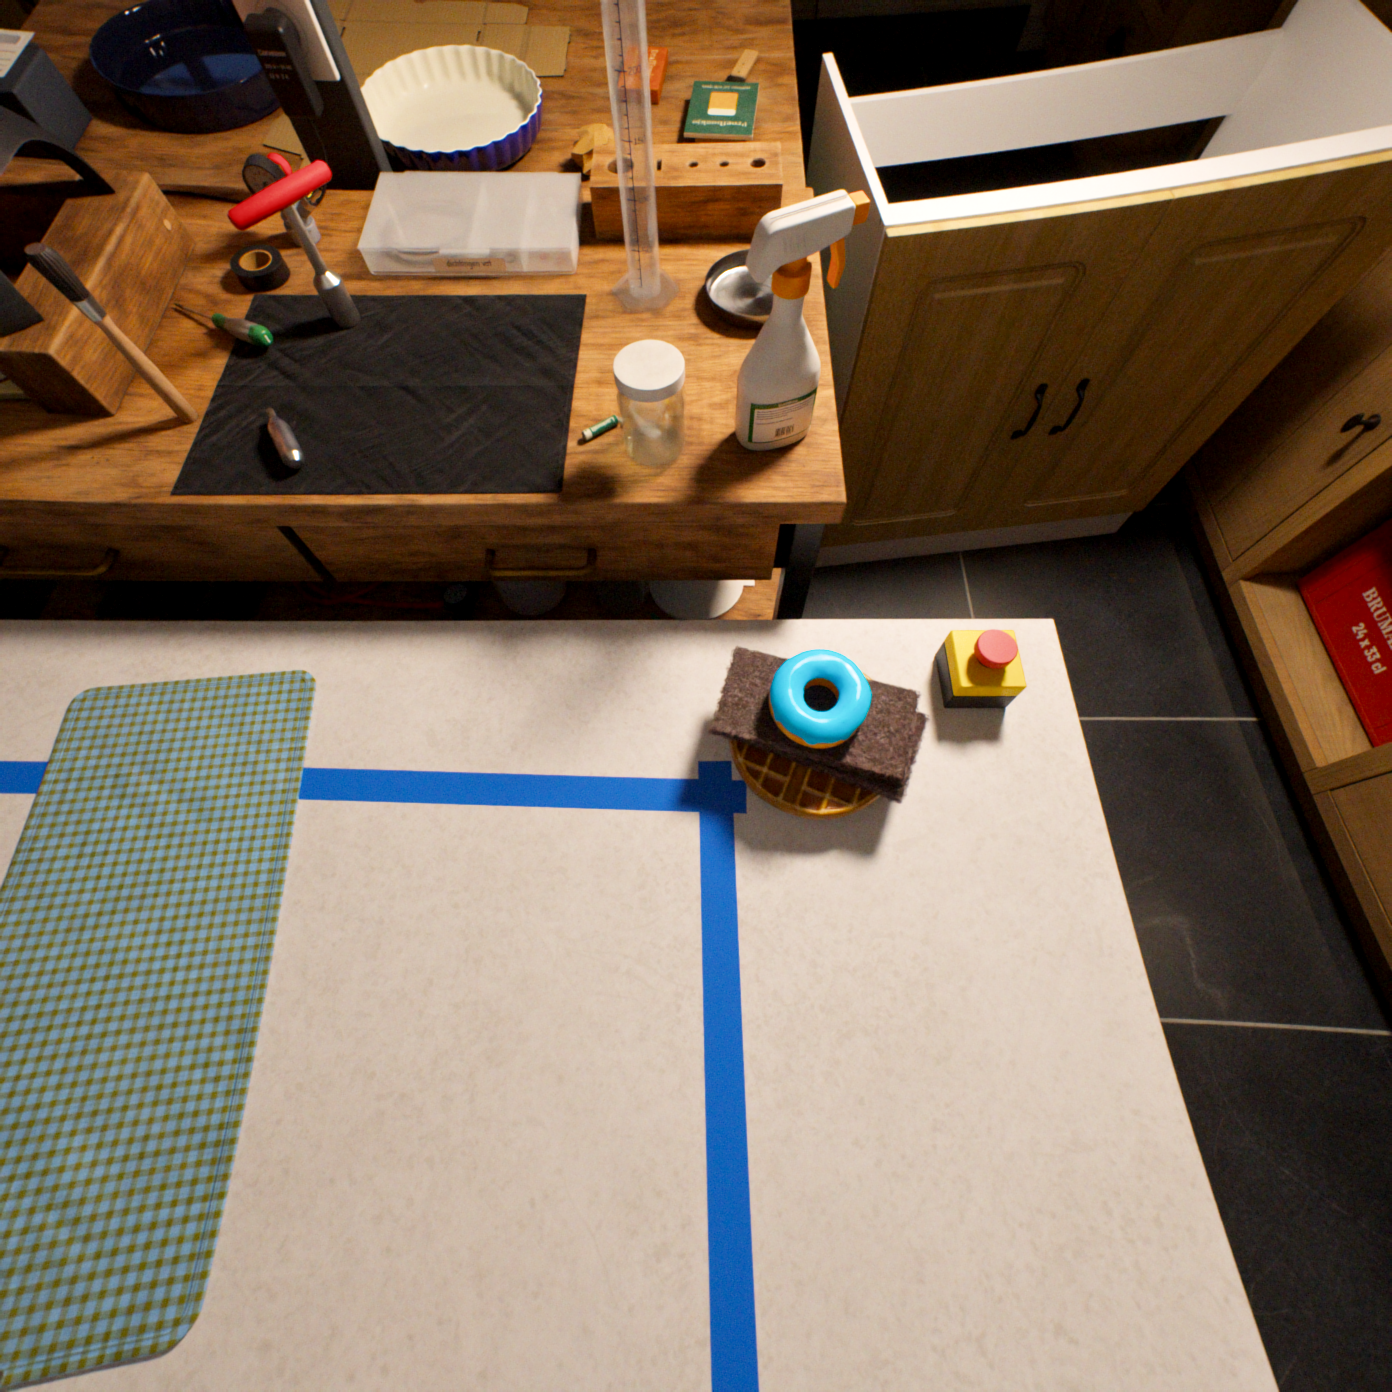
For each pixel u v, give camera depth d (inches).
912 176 93.35
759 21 47.87
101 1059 23.93
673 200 32.90
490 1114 23.00
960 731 28.52
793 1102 22.97
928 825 26.87
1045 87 47.77
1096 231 38.80
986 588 65.22
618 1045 23.80
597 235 34.40
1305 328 47.22
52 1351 20.93
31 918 25.99
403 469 28.36
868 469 54.17
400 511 27.98
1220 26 75.08
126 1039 24.16
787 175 40.64
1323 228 41.24
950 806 27.18
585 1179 22.19
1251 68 49.09
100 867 26.72
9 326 27.44
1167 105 50.04
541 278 33.47
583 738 28.73
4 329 27.41
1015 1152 22.30
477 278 33.56
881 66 104.72
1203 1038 48.90
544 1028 24.07
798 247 21.40
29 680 30.41
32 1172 22.69
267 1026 24.30
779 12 48.27
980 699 28.07
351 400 30.10
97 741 28.97
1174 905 52.67
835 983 24.51
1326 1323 42.90
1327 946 51.38
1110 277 41.46
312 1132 22.93
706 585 41.70
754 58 45.39
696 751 28.38
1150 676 60.94
